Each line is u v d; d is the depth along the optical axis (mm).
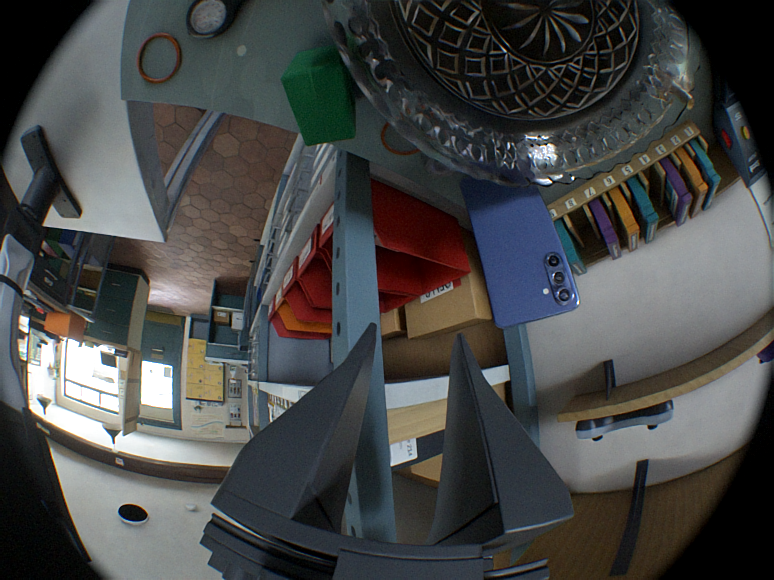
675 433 122
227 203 1389
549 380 356
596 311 304
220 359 2188
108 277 1585
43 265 331
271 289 751
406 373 655
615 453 207
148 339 3146
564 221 289
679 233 171
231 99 129
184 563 414
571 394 313
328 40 105
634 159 162
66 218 155
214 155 1017
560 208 261
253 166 1160
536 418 335
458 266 410
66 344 1787
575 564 82
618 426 186
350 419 72
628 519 91
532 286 174
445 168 211
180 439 2856
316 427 55
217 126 415
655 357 197
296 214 614
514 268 187
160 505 885
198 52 83
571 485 250
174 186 306
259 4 68
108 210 196
